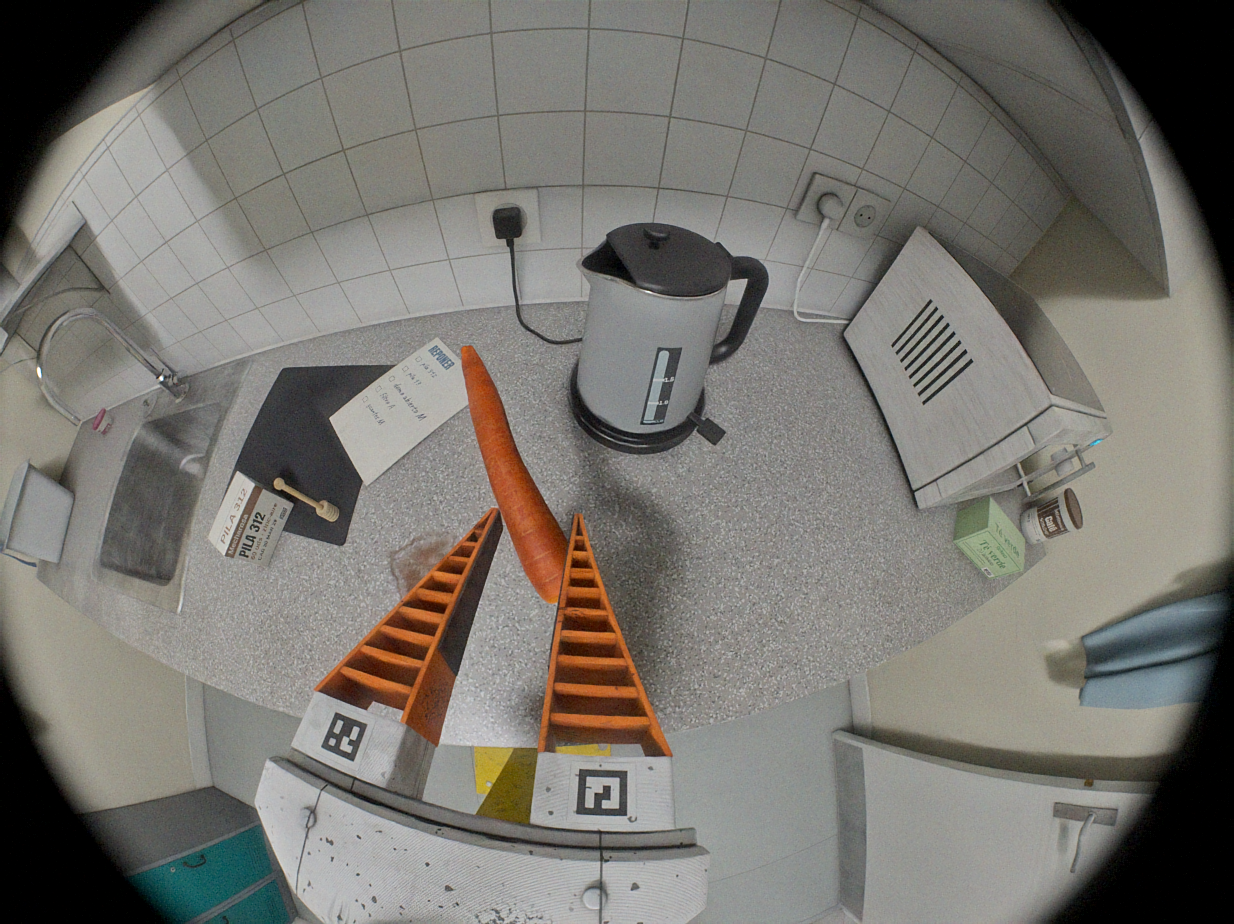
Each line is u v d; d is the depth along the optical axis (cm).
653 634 33.4
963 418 31.6
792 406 47.7
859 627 33.8
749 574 36.6
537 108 26.7
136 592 23.4
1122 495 20.8
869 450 45.4
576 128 29.5
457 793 81.3
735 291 54.8
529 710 29.0
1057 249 27.4
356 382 44.8
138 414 38.9
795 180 35.3
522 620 33.2
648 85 25.0
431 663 9.9
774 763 91.3
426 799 78.1
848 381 51.5
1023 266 37.8
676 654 32.5
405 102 22.3
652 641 33.0
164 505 45.0
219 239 26.1
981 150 21.7
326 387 44.1
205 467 35.9
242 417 41.0
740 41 19.3
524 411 44.2
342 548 34.3
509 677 30.4
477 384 20.1
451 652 11.4
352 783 6.1
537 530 17.3
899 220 38.0
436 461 40.3
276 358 47.0
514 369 47.2
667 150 32.7
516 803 45.8
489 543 16.5
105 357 27.0
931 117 21.0
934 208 34.1
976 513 36.5
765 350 52.5
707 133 30.4
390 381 44.7
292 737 77.8
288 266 35.7
